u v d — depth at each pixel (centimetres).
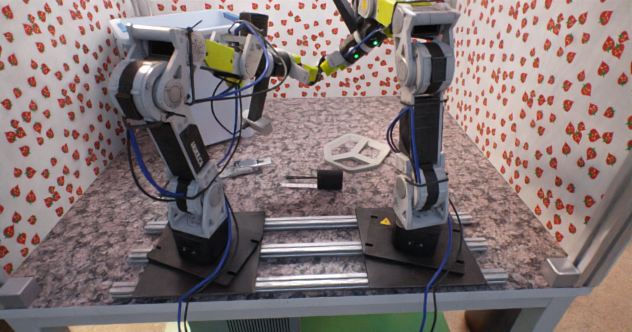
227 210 60.7
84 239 70.2
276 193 82.7
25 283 56.9
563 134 66.8
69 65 79.4
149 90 41.2
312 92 132.0
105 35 93.8
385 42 122.6
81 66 83.6
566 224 66.7
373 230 67.2
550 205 71.0
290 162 94.3
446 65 49.4
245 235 66.1
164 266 61.0
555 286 60.0
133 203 79.8
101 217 75.8
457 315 153.2
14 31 64.7
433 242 59.8
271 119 117.0
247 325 112.7
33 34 69.1
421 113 54.3
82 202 80.1
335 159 93.4
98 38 90.6
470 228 72.5
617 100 55.0
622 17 53.7
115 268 63.9
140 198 81.3
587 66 60.7
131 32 44.1
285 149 100.1
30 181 67.5
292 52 123.2
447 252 58.8
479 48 98.6
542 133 72.8
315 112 121.6
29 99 67.8
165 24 98.8
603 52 57.3
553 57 69.0
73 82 80.6
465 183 85.9
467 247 64.6
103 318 61.0
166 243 64.4
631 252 183.8
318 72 81.1
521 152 80.2
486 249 66.8
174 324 125.1
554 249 67.6
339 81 130.0
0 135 61.2
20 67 65.8
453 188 84.2
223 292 56.5
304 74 70.1
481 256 66.1
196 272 58.8
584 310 155.2
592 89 59.7
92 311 58.1
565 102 66.1
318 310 62.4
